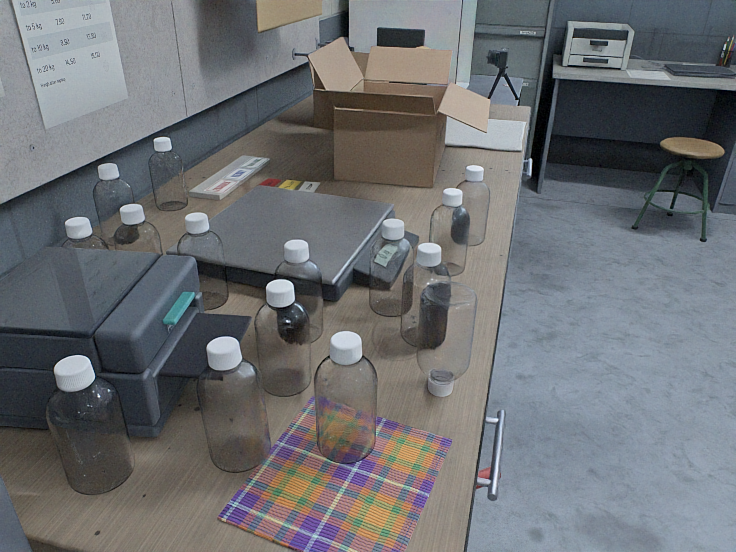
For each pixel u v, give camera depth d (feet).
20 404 2.016
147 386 1.939
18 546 1.359
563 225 10.950
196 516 1.787
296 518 1.777
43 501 1.824
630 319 8.222
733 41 12.032
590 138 13.625
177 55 4.028
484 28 11.745
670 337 7.860
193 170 4.451
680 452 6.066
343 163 4.268
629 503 5.496
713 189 11.743
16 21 2.760
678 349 7.628
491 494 2.282
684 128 12.853
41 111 2.967
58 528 1.742
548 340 7.744
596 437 6.228
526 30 11.570
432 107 3.833
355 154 4.218
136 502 1.827
